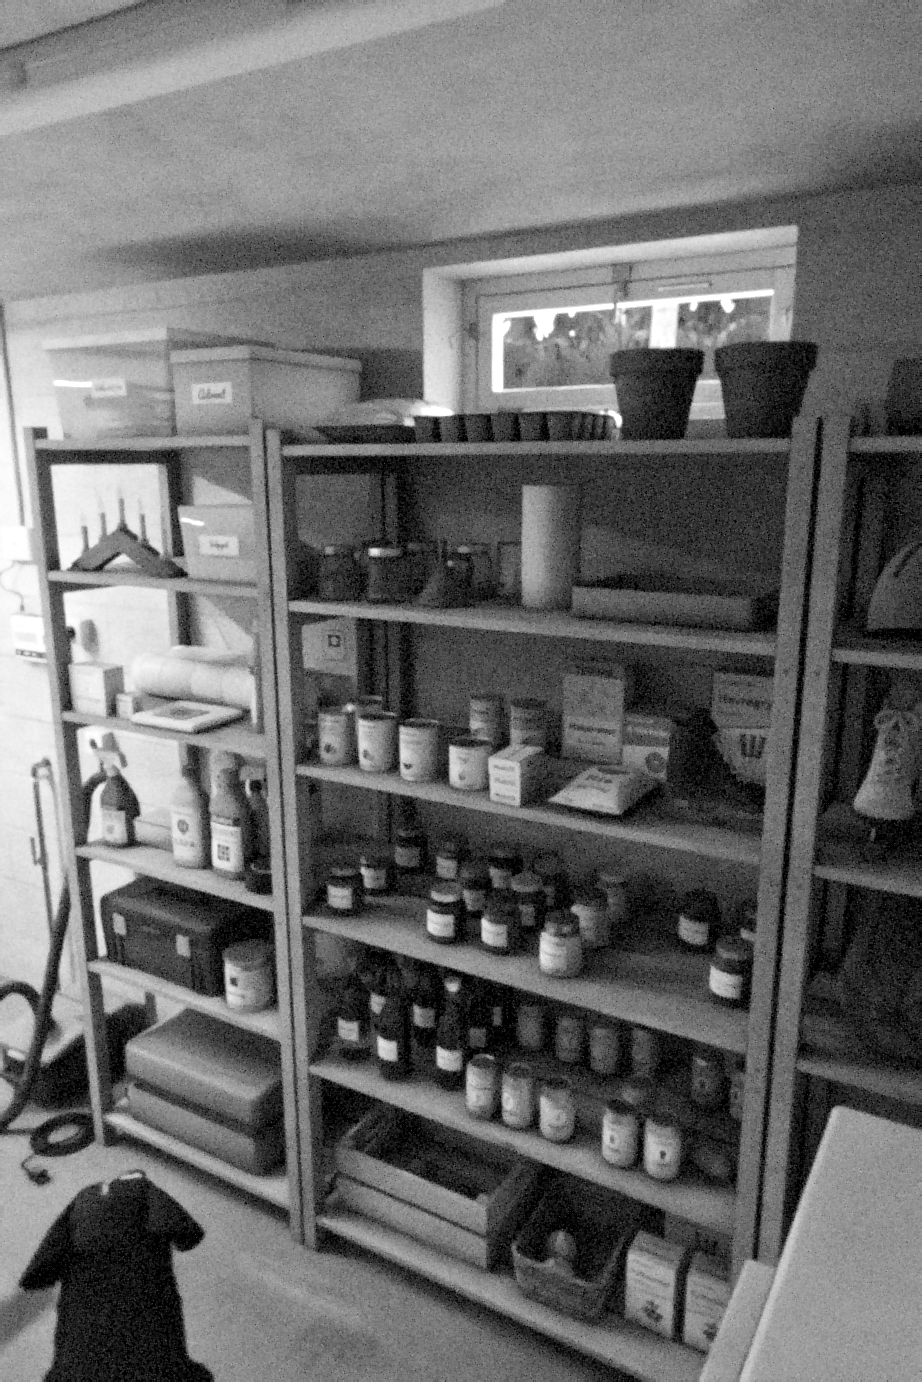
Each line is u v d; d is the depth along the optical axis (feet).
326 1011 7.621
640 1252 6.511
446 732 7.472
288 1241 7.722
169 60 3.280
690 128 4.517
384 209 5.955
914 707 5.300
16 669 10.397
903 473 5.742
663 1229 7.396
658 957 6.381
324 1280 7.353
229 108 4.239
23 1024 9.554
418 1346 6.803
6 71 3.633
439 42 3.577
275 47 3.143
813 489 4.674
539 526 5.957
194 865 7.666
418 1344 6.818
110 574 7.395
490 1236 6.972
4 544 9.896
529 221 6.268
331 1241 7.720
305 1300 7.179
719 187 5.500
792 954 5.158
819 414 5.908
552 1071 7.136
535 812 5.792
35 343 9.241
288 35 3.059
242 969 7.529
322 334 7.594
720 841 5.323
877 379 5.712
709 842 5.310
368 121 4.408
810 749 4.895
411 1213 7.239
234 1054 8.363
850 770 6.081
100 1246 4.619
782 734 4.951
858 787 6.152
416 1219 7.226
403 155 4.902
